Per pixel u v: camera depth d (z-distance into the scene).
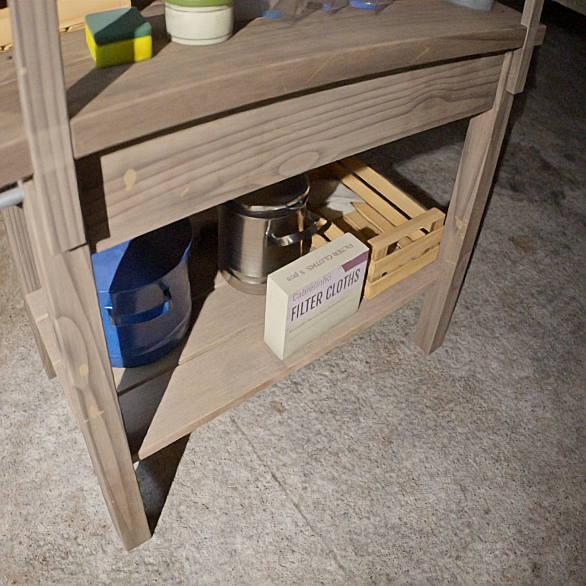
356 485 1.071
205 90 0.524
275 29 0.646
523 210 1.845
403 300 1.113
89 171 0.520
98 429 0.709
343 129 0.724
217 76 0.528
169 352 0.957
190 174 0.605
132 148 0.539
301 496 1.047
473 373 1.299
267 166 0.673
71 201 0.490
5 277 1.409
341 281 0.972
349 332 1.036
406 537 0.993
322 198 1.240
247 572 0.928
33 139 0.432
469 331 1.400
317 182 1.348
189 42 0.586
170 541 0.956
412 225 1.086
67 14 0.601
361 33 0.664
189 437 1.122
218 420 1.159
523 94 2.677
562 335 1.412
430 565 0.952
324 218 1.128
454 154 2.079
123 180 0.552
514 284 1.550
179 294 0.916
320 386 1.244
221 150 0.615
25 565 0.877
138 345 0.899
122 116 0.481
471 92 0.873
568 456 1.131
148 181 0.573
